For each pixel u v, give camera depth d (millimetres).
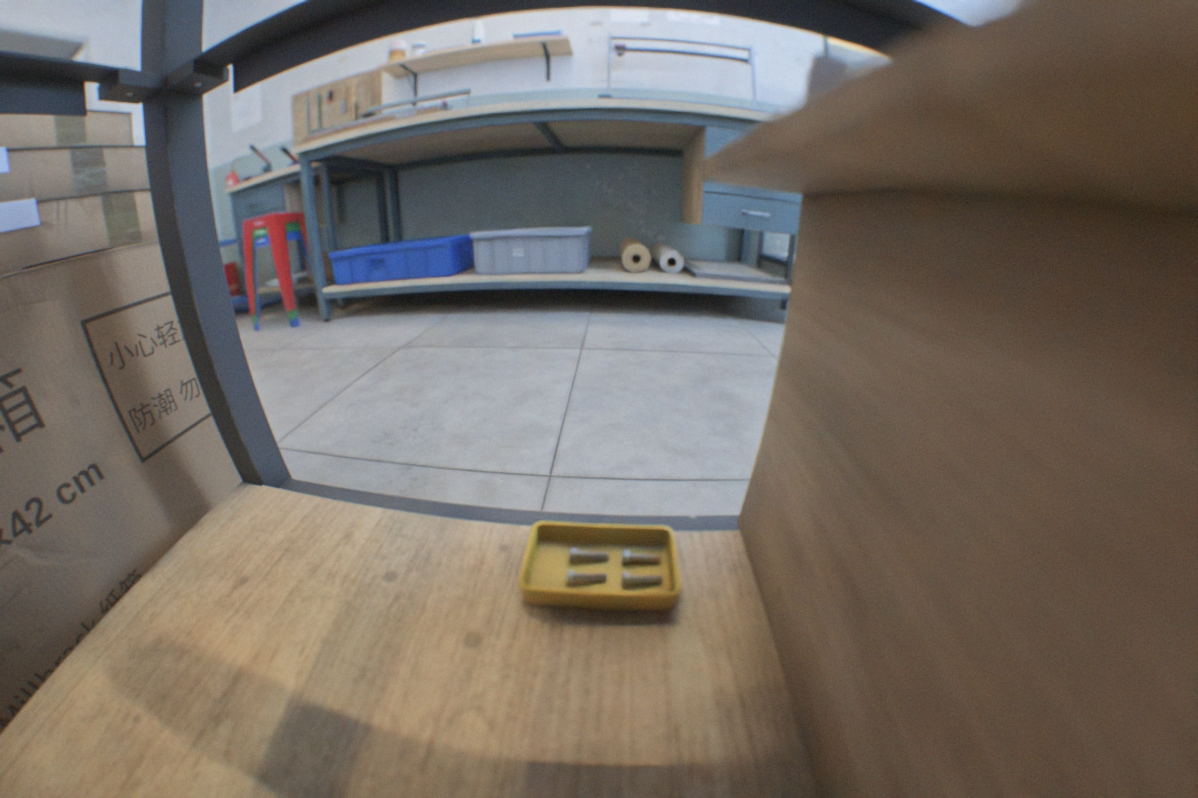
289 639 164
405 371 962
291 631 169
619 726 147
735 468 604
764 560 220
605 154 1877
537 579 231
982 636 60
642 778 123
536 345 1151
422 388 867
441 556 246
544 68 1658
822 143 69
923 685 75
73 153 160
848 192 135
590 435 697
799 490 185
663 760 130
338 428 687
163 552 251
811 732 124
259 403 292
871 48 150
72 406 164
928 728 66
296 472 546
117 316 207
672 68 1632
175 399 286
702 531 276
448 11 156
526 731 143
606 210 2019
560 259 1415
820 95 60
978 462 74
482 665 175
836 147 70
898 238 107
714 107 1074
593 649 189
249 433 279
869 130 52
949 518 82
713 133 1134
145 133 144
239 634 156
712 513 510
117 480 208
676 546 262
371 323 1439
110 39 708
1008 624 54
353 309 1718
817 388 173
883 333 120
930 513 91
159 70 124
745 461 621
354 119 1699
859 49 2863
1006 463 64
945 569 80
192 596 167
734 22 1472
